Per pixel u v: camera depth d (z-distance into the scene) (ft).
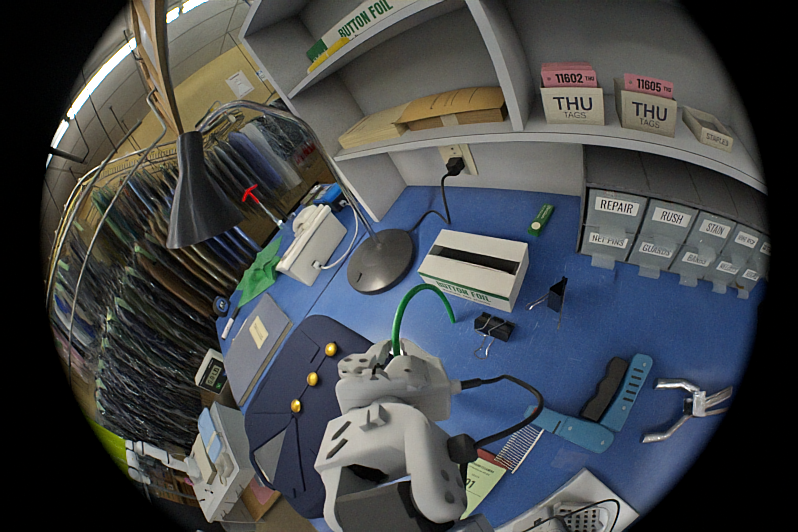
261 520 1.555
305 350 1.165
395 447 0.217
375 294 1.406
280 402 0.987
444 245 1.193
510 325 0.904
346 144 1.404
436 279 1.115
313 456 0.698
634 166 0.564
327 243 1.859
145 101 3.427
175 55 3.079
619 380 0.475
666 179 0.446
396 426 0.251
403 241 1.518
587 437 0.403
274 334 1.516
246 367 1.412
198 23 2.658
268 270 2.240
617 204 0.607
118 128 2.677
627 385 0.435
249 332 1.688
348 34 0.837
